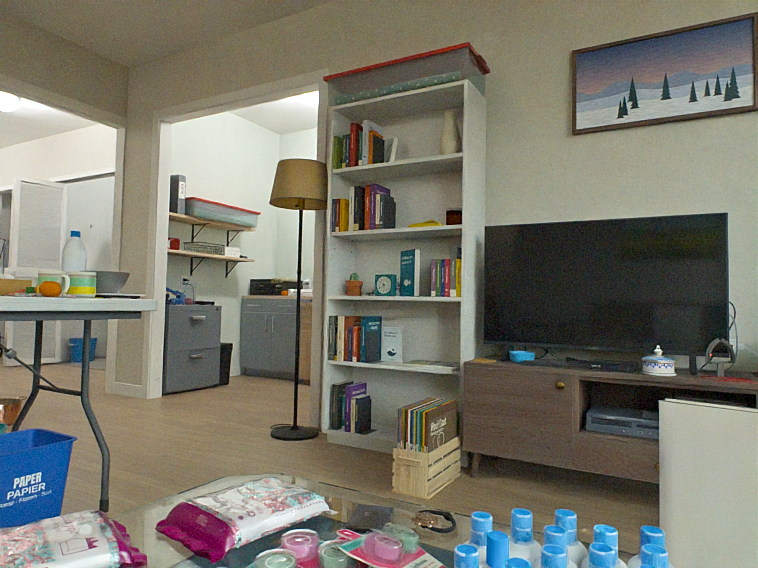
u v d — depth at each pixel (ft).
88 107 12.790
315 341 10.324
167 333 13.213
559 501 6.570
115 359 13.418
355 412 8.756
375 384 9.524
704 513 1.681
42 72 11.903
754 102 6.963
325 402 9.013
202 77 12.386
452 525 2.381
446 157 8.176
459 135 8.487
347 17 10.402
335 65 10.487
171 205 14.264
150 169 13.152
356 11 10.302
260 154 18.189
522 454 6.943
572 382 6.683
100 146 18.209
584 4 8.177
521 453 6.950
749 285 6.951
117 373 13.381
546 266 7.609
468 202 8.018
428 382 9.013
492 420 7.164
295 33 11.044
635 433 6.461
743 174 7.047
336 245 9.331
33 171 20.272
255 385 15.163
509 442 7.035
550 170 8.303
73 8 11.043
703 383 5.987
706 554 1.672
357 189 8.943
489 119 8.843
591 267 7.307
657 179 7.552
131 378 13.098
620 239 7.143
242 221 16.063
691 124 7.377
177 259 15.120
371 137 8.873
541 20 8.496
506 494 6.777
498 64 8.815
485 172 8.755
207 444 8.837
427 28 9.511
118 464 7.670
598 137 7.975
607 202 7.865
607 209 7.860
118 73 13.537
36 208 18.832
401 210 9.444
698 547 1.687
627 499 6.689
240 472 7.427
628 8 7.860
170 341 13.249
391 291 8.707
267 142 18.507
